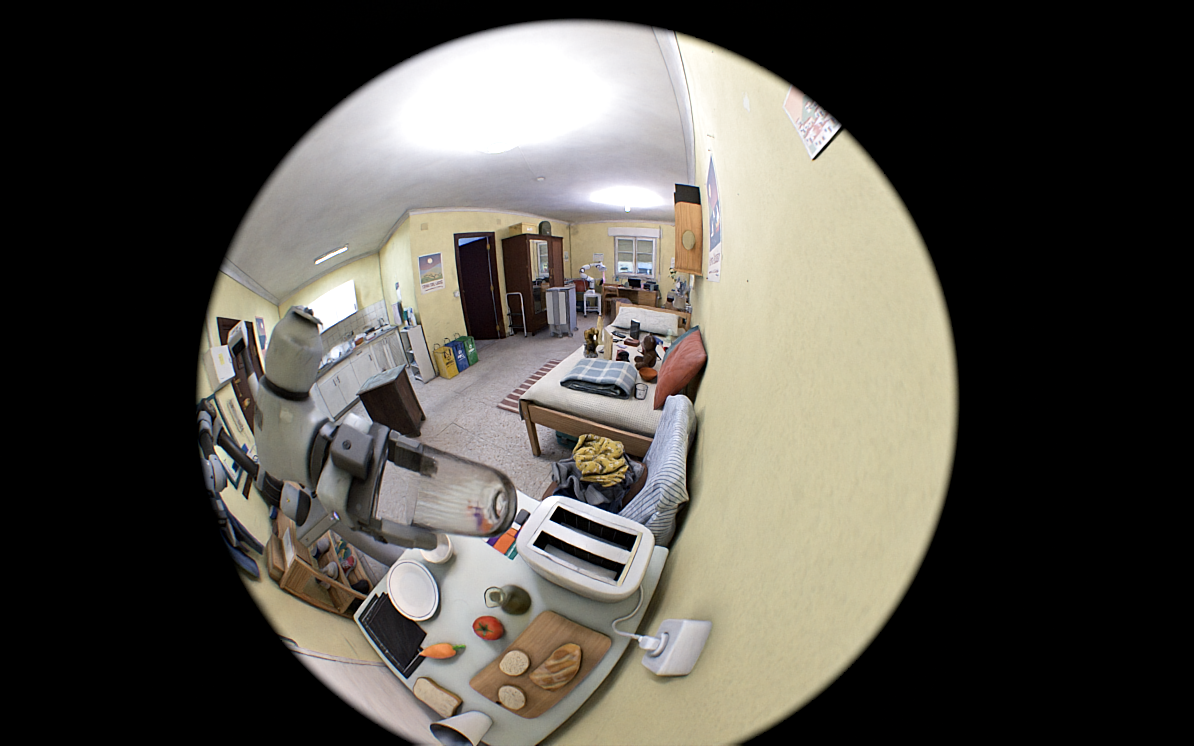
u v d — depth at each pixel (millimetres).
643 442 1082
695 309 1841
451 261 2362
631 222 3932
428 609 225
